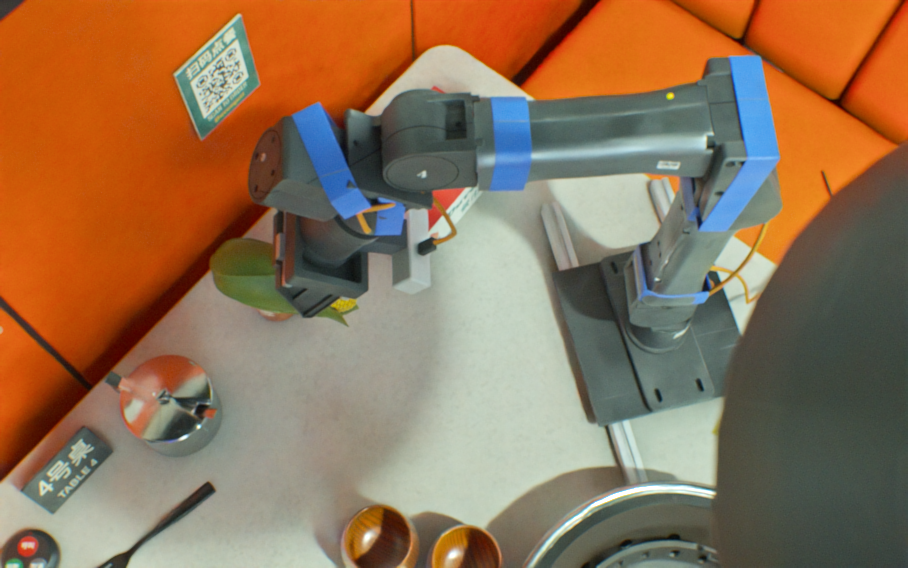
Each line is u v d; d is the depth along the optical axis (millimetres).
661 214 1261
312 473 1149
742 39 1790
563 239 1235
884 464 261
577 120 764
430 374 1192
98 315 1159
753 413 299
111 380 1108
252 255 967
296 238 886
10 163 882
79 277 1079
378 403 1179
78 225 1020
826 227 322
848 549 262
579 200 1277
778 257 1567
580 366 1170
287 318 1214
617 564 1066
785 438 285
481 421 1172
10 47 799
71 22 836
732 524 293
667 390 1148
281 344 1205
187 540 1121
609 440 1164
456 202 1211
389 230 853
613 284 1196
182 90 1012
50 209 967
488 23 1567
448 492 1142
